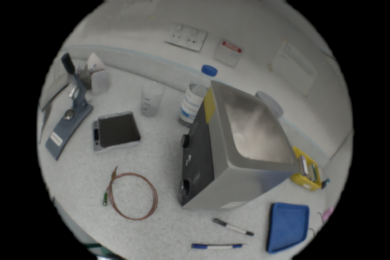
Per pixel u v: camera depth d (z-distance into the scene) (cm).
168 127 40.2
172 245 19.6
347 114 32.5
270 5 21.8
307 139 53.1
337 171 42.2
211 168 16.8
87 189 20.2
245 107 27.8
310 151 55.7
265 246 22.2
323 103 40.1
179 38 42.6
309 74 36.1
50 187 12.8
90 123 30.9
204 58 47.2
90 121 31.3
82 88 27.8
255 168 13.4
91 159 25.1
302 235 23.8
